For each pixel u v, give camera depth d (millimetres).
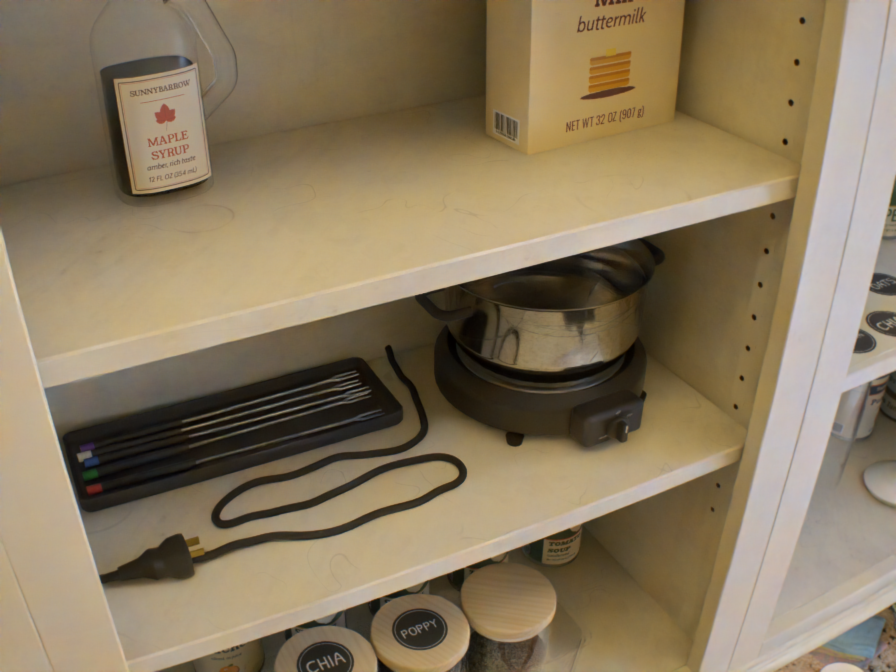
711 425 796
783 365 702
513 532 699
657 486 745
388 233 591
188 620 637
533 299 905
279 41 739
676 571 942
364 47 770
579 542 1054
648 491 743
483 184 653
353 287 536
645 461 760
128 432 826
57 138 705
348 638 815
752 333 759
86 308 526
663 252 828
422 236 585
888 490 1085
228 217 625
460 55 809
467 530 703
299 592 656
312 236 593
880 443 1193
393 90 799
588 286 884
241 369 869
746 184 633
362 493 747
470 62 816
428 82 809
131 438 811
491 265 568
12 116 683
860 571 997
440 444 797
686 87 762
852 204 649
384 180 667
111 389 824
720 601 839
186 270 560
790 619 949
